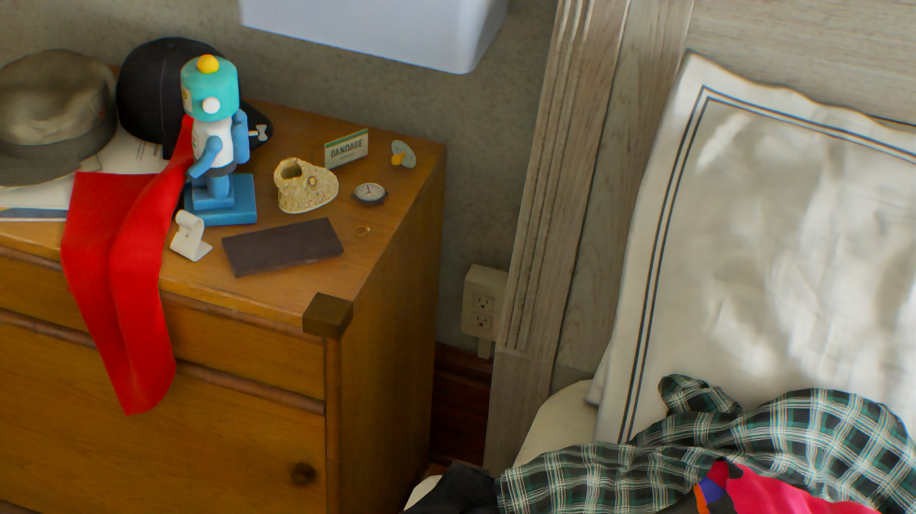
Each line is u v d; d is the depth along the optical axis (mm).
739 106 1643
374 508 2306
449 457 2606
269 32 2107
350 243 1930
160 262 1892
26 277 1995
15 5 2247
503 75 2013
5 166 1986
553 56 1781
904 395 1536
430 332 2323
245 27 2116
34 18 2252
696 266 1599
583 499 1421
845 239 1549
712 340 1572
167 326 1960
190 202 1951
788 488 1407
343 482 2073
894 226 1546
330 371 1884
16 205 1967
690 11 1704
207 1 2108
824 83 1698
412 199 1995
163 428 2129
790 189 1569
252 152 2061
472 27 1805
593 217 1875
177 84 1993
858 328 1536
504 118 2064
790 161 1590
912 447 1522
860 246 1544
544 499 1440
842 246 1545
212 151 1845
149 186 1945
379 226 1955
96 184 1995
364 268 1897
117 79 2177
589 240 1893
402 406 2286
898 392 1536
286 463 2081
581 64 1774
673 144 1649
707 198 1611
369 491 2240
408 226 2006
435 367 2456
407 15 1816
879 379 1539
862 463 1529
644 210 1654
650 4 1716
